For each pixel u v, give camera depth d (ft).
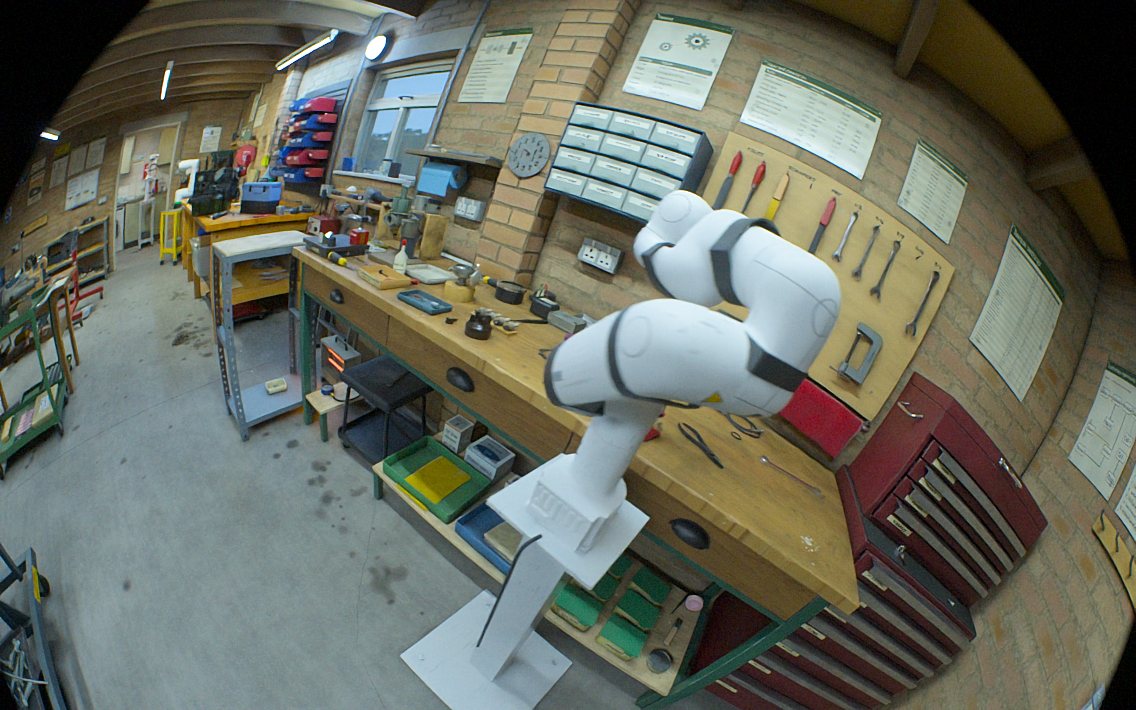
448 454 4.975
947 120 1.118
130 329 4.951
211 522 3.377
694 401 0.936
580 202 3.822
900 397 2.637
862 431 3.141
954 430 1.767
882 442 2.689
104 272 5.604
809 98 2.006
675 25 2.183
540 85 3.018
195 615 2.463
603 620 3.874
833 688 2.652
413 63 4.133
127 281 6.377
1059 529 1.020
